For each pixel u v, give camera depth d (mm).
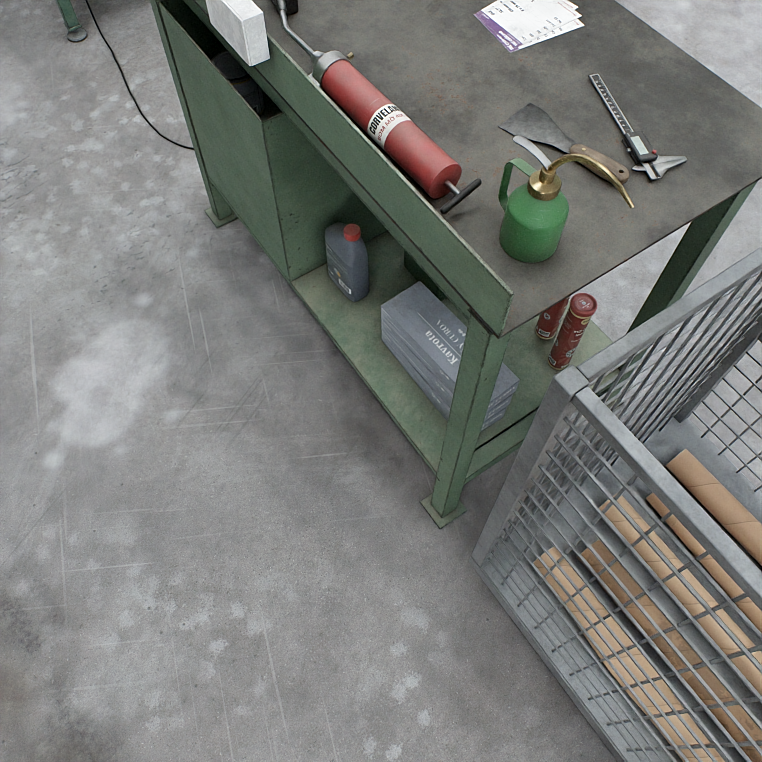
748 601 1328
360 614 1526
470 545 1601
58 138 2223
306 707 1437
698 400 1467
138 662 1476
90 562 1577
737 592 1340
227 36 1025
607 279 1967
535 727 1421
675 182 994
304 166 1445
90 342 1857
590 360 770
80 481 1670
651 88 1089
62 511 1634
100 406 1766
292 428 1740
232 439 1724
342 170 1203
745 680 765
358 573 1569
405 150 956
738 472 1507
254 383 1800
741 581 663
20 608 1528
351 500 1651
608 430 730
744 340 1273
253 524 1621
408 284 1720
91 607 1530
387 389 1579
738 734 1221
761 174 1002
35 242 2019
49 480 1670
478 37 1147
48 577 1560
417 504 1647
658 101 1075
